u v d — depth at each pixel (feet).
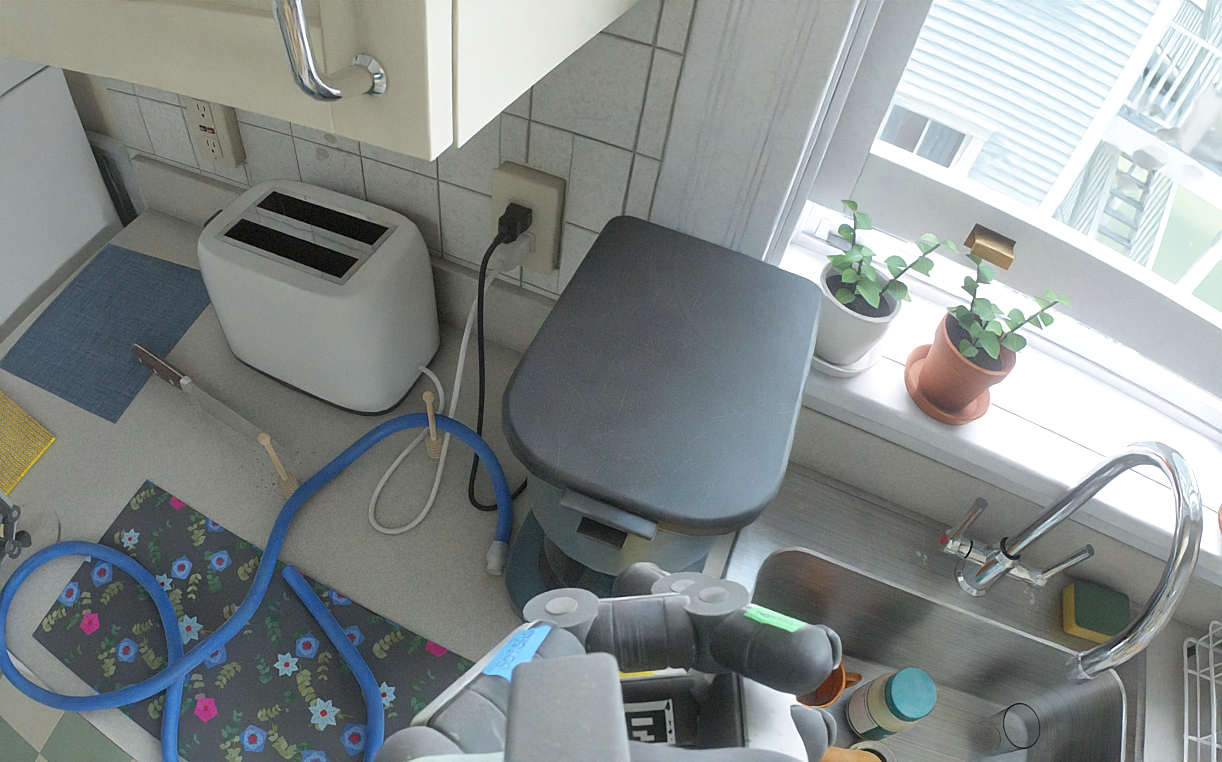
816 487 2.623
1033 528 2.097
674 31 1.631
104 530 2.076
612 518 1.309
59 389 2.372
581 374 1.473
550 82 1.880
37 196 2.517
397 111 0.864
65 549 1.950
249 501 2.255
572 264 2.413
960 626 2.454
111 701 1.683
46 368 2.419
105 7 0.868
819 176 1.972
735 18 1.505
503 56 0.956
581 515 1.437
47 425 2.268
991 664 2.569
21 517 2.024
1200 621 2.395
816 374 2.104
